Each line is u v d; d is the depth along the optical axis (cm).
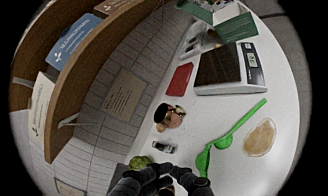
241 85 16.3
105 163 37.8
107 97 40.3
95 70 32.2
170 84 52.9
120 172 39.9
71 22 19.8
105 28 18.0
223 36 27.5
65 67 13.0
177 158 27.1
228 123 19.5
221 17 30.5
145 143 48.3
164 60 58.1
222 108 23.2
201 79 28.2
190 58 52.4
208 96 29.8
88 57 19.9
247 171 8.6
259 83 12.6
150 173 8.9
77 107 28.3
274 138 6.7
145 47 50.9
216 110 24.7
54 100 11.6
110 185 34.8
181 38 65.8
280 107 7.4
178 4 25.5
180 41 63.8
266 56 12.7
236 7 18.6
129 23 32.3
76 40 15.3
